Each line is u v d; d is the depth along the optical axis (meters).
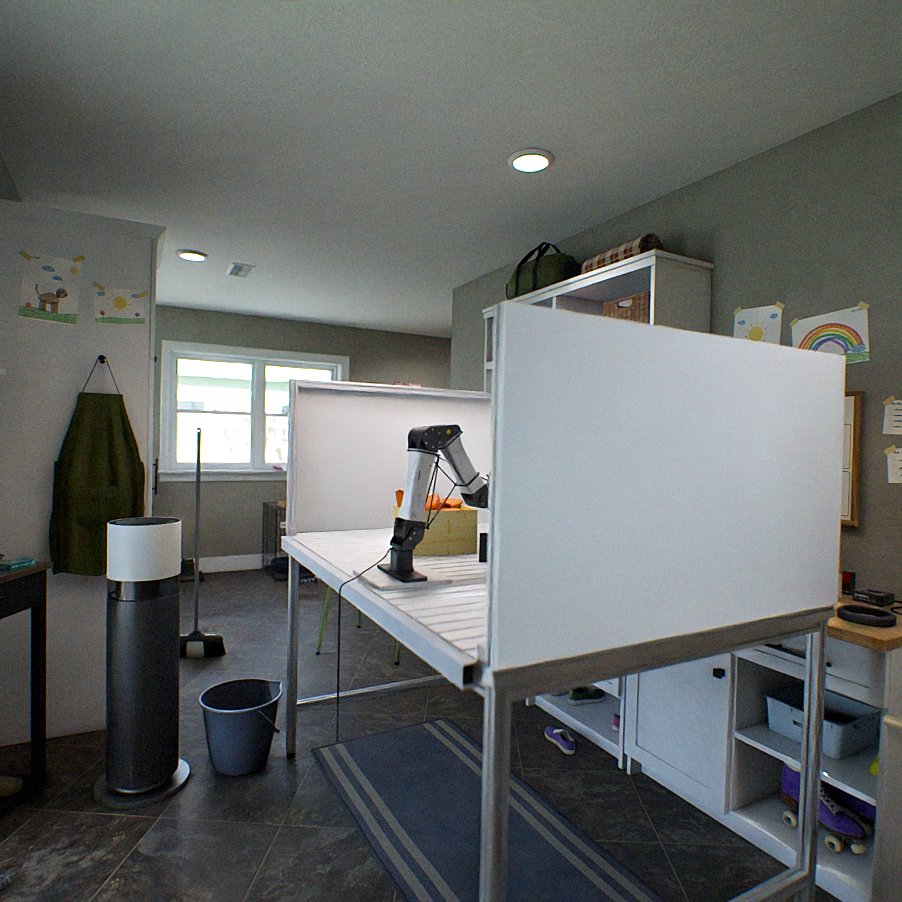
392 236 3.374
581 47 1.715
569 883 1.688
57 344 2.409
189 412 5.490
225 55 1.786
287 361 5.902
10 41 1.725
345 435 2.456
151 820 1.924
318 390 2.399
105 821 1.909
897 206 1.877
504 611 0.984
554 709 2.681
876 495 1.923
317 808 2.018
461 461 1.687
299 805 2.032
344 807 2.022
